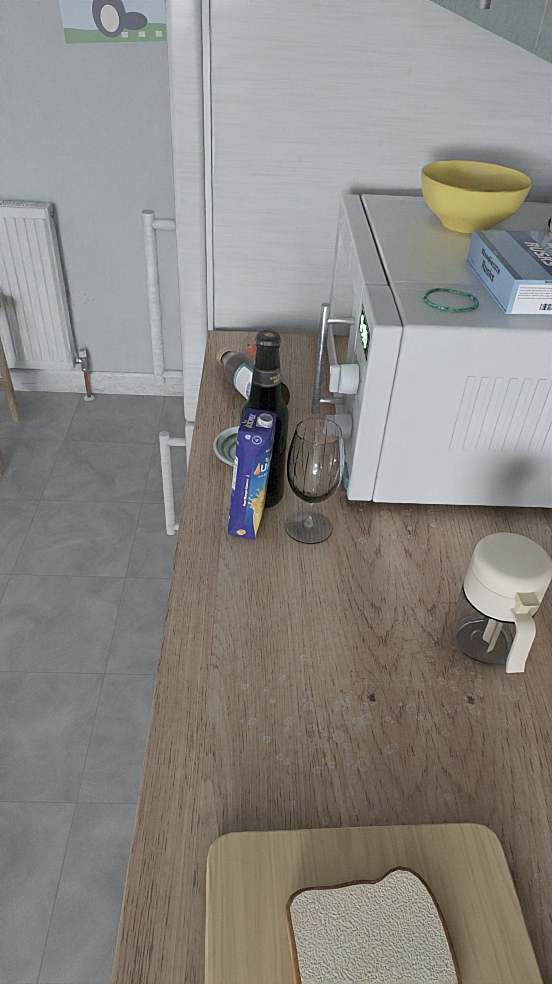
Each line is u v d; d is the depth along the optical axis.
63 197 2.257
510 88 1.021
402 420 0.792
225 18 0.962
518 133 1.061
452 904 0.517
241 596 0.762
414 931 0.490
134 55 2.000
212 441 0.983
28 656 1.760
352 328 0.877
